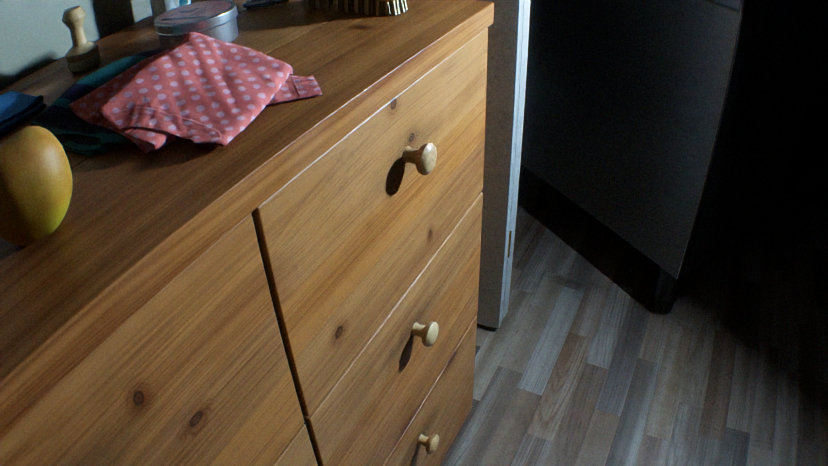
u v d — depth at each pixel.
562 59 1.460
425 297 0.762
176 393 0.369
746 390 1.236
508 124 1.106
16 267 0.305
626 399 1.247
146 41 0.647
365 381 0.654
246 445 0.461
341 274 0.544
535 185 1.778
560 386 1.289
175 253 0.335
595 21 1.311
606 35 1.296
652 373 1.302
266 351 0.460
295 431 0.533
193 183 0.375
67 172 0.320
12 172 0.285
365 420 0.682
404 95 0.569
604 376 1.305
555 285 1.563
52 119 0.440
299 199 0.453
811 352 1.308
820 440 1.094
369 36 0.604
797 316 1.415
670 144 1.235
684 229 1.273
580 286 1.556
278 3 0.723
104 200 0.362
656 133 1.262
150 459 0.355
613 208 1.472
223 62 0.490
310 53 0.568
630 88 1.288
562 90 1.502
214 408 0.412
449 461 1.142
